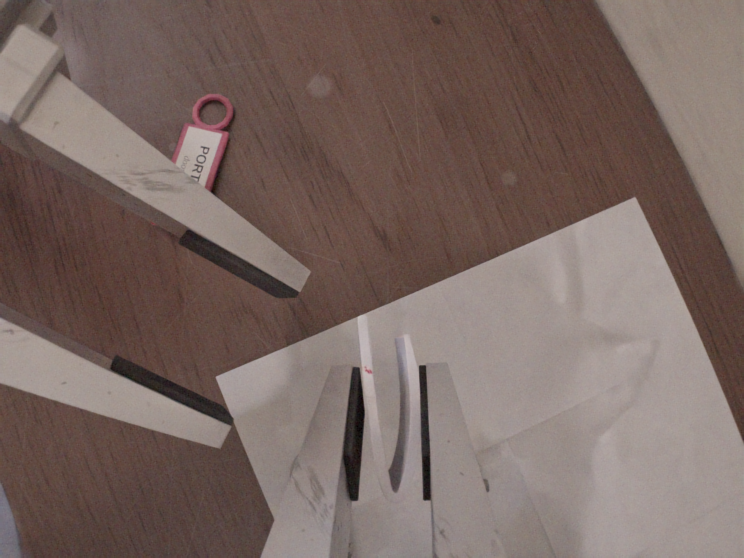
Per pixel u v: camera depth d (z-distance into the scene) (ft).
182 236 0.448
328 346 0.774
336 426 0.443
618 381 0.779
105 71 0.824
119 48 0.830
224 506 0.741
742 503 0.758
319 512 0.371
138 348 0.767
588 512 0.752
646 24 0.806
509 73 0.842
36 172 0.798
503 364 0.777
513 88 0.839
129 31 0.834
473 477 0.386
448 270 0.796
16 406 0.750
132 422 0.401
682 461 0.765
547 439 0.764
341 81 0.832
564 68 0.847
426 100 0.831
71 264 0.781
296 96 0.826
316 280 0.788
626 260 0.804
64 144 0.379
